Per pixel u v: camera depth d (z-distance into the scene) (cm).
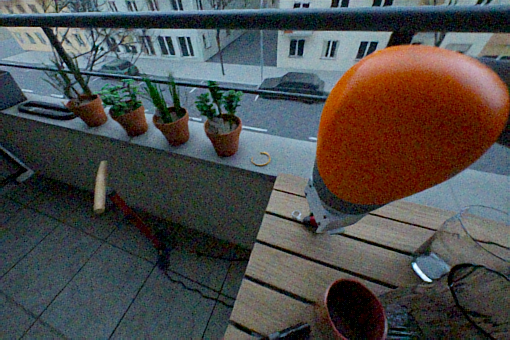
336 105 15.7
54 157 123.8
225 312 93.6
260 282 38.0
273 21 44.8
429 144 12.4
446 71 11.6
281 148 66.8
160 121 68.0
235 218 91.3
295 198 49.5
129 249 118.2
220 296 98.3
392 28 38.9
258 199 73.1
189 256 113.1
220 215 95.0
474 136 11.4
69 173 136.1
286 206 48.0
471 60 12.3
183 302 97.6
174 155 70.0
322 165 21.9
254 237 98.7
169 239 119.7
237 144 64.5
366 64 14.3
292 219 45.9
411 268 37.0
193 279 104.6
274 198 49.9
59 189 155.9
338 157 17.9
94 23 62.0
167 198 104.0
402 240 40.7
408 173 14.3
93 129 82.6
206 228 114.4
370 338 27.0
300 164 61.0
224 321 91.3
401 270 36.9
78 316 96.2
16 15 72.6
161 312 95.3
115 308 97.5
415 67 12.2
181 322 92.1
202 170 73.1
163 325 91.7
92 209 140.3
